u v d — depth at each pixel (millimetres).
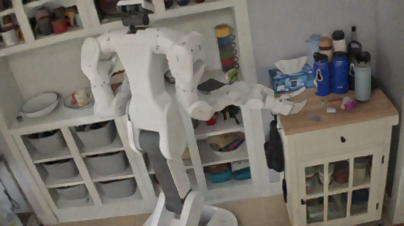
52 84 2501
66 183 2575
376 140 1857
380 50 2054
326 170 1945
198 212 1918
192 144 2402
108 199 2688
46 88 2515
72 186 2715
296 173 1945
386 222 2206
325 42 1928
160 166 1748
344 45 1963
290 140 1839
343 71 1890
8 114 2319
